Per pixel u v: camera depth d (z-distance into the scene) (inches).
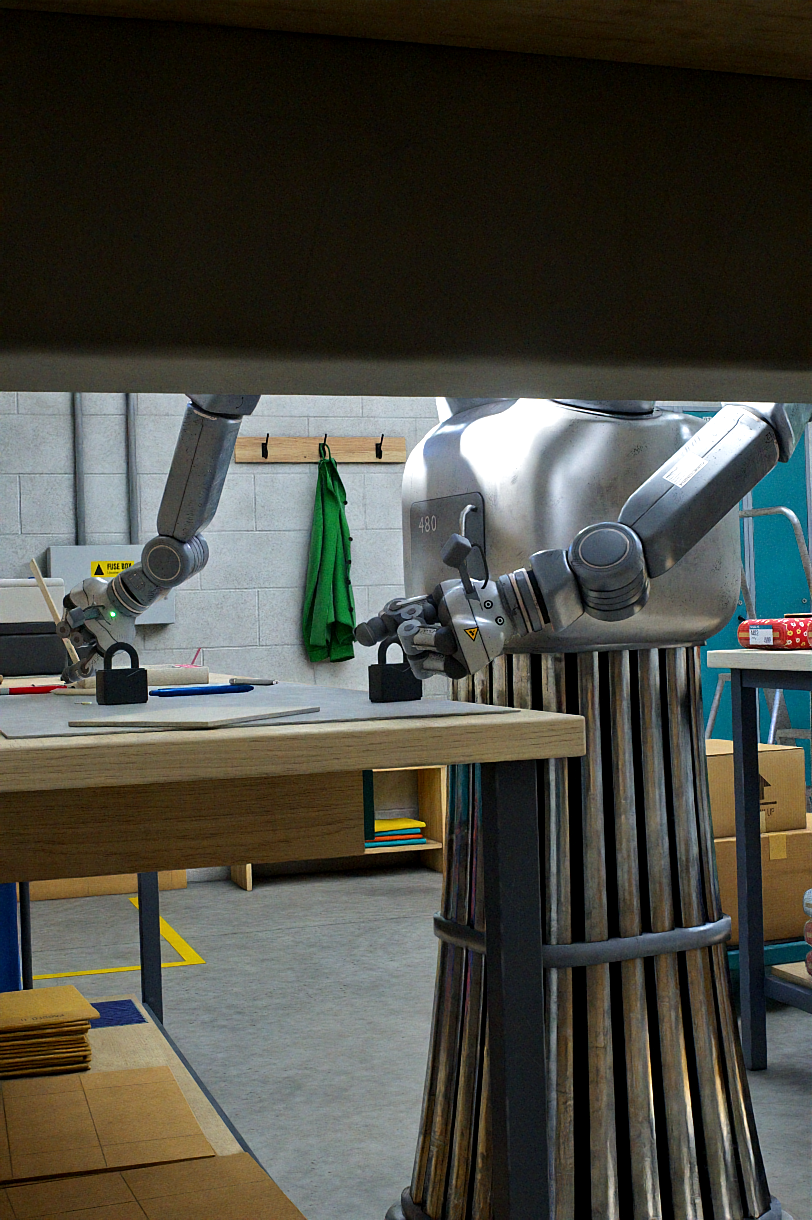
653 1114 72.69
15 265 7.62
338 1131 119.52
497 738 53.76
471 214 8.38
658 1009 73.56
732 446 58.01
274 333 8.03
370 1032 148.22
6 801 68.83
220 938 195.02
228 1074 135.68
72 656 99.18
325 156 8.13
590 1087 71.41
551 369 8.60
